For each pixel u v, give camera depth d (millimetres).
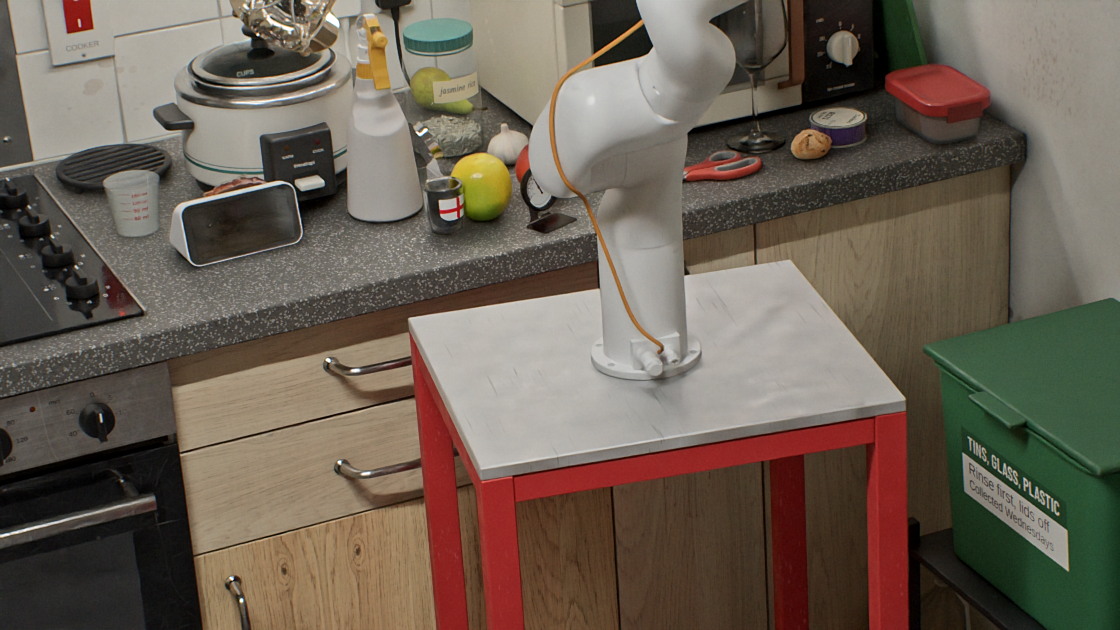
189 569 3378
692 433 2985
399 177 3462
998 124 3662
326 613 3509
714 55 2782
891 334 3710
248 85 3472
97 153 3715
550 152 2965
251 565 3438
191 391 3312
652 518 3663
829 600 3840
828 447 3033
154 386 3265
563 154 2939
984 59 3689
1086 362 3294
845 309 3663
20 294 3327
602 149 2897
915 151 3593
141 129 3780
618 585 3683
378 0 3825
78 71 3713
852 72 3745
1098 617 3176
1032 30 3563
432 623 3582
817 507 3770
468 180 3420
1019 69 3613
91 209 3577
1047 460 3168
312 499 3438
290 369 3356
